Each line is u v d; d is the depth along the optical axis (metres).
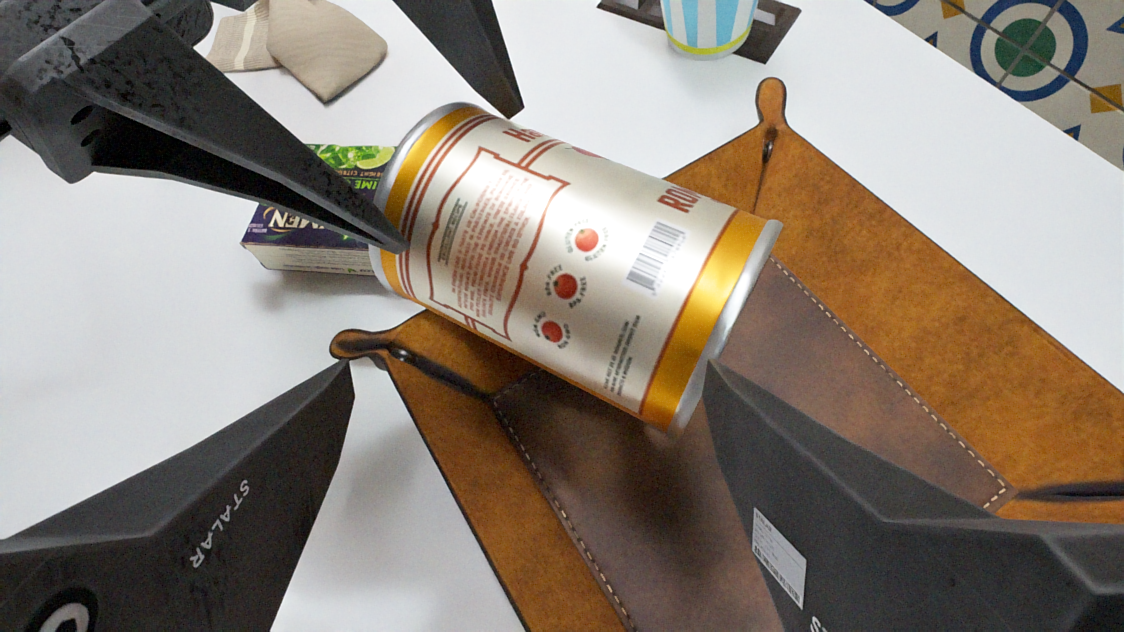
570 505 0.246
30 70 0.101
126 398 0.288
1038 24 0.622
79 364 0.299
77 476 0.270
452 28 0.180
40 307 0.318
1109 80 0.591
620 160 0.344
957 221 0.308
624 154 0.346
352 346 0.251
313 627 0.233
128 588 0.065
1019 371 0.230
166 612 0.071
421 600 0.236
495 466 0.238
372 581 0.240
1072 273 0.289
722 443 0.117
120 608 0.064
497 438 0.256
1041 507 0.229
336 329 0.300
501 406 0.269
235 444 0.088
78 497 0.265
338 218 0.161
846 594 0.081
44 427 0.283
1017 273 0.291
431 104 0.378
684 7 0.337
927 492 0.079
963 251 0.299
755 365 0.271
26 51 0.105
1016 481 0.239
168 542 0.070
